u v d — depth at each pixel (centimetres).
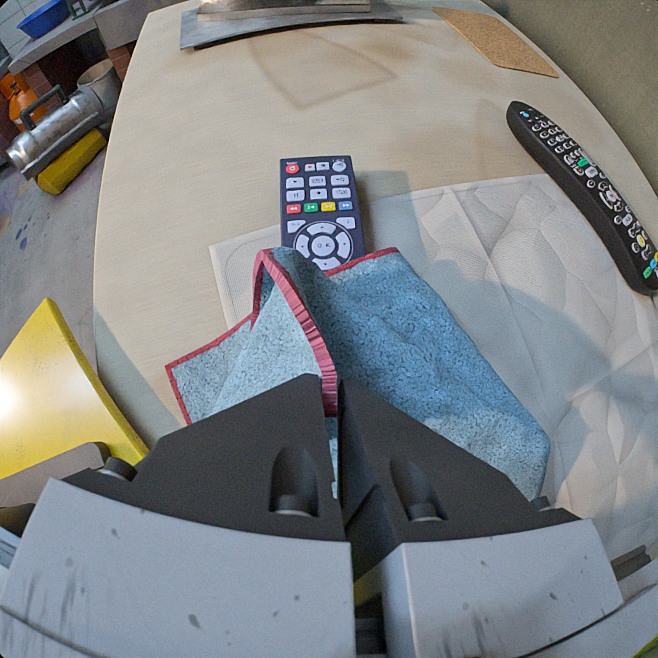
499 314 19.9
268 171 22.1
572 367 19.2
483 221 21.7
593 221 21.5
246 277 19.9
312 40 27.6
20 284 102.2
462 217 21.7
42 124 84.6
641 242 19.3
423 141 23.5
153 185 21.7
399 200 21.7
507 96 26.5
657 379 19.2
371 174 22.3
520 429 14.8
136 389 18.0
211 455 5.0
